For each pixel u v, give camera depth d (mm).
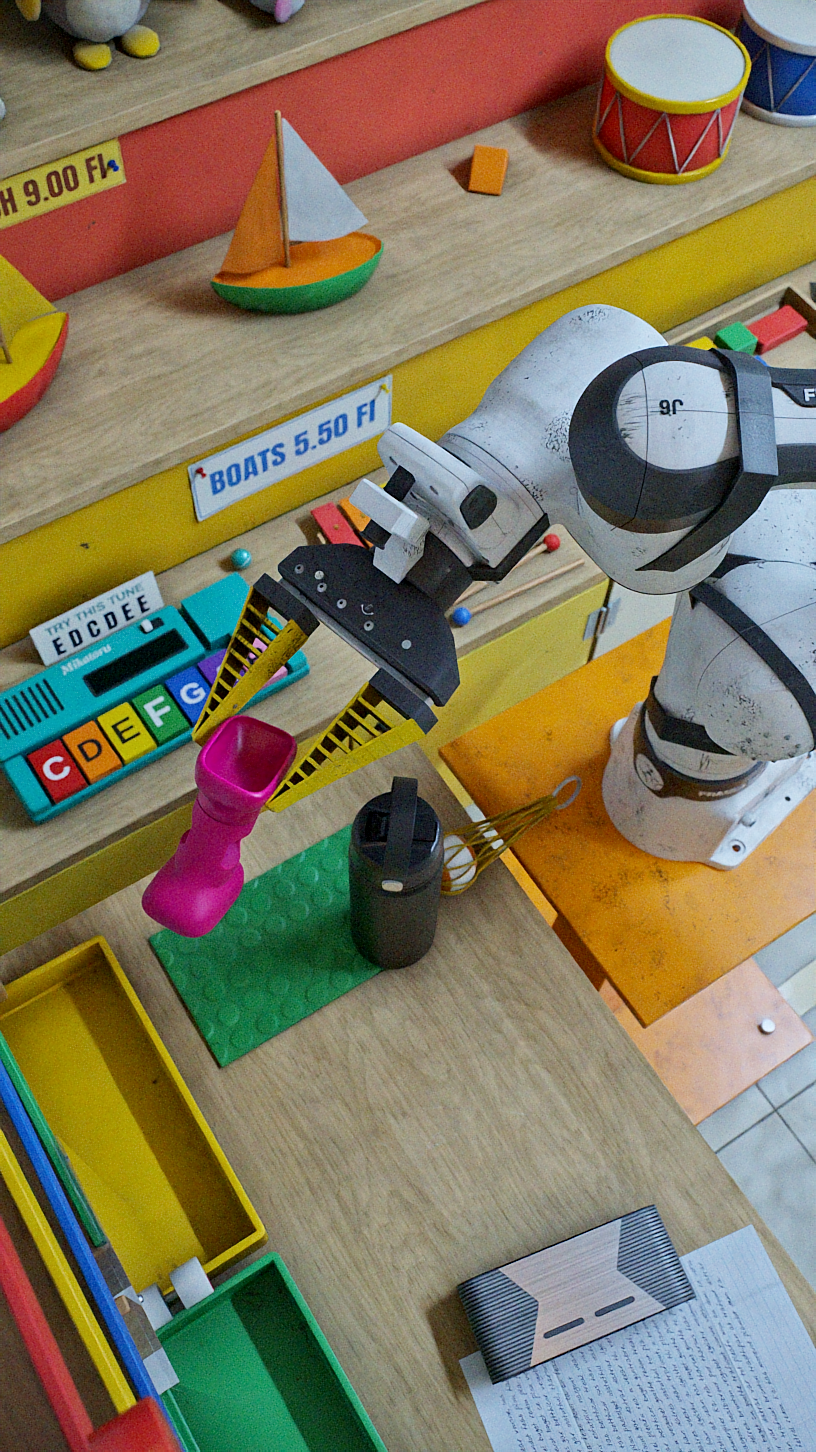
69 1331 541
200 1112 1005
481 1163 1035
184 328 1434
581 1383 960
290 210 1355
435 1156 1037
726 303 1754
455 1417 947
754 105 1624
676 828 1217
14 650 1460
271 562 1527
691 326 1731
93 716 1388
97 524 1389
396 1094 1060
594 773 1298
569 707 1334
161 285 1466
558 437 772
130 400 1381
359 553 797
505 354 1564
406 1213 1015
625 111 1515
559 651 1648
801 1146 1749
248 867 1155
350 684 1448
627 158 1558
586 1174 1033
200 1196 1012
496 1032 1087
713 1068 1785
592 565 1535
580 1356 968
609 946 1209
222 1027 1081
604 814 1276
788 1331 980
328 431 1483
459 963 1116
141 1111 1042
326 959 1111
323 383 1402
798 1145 1750
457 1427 944
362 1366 962
